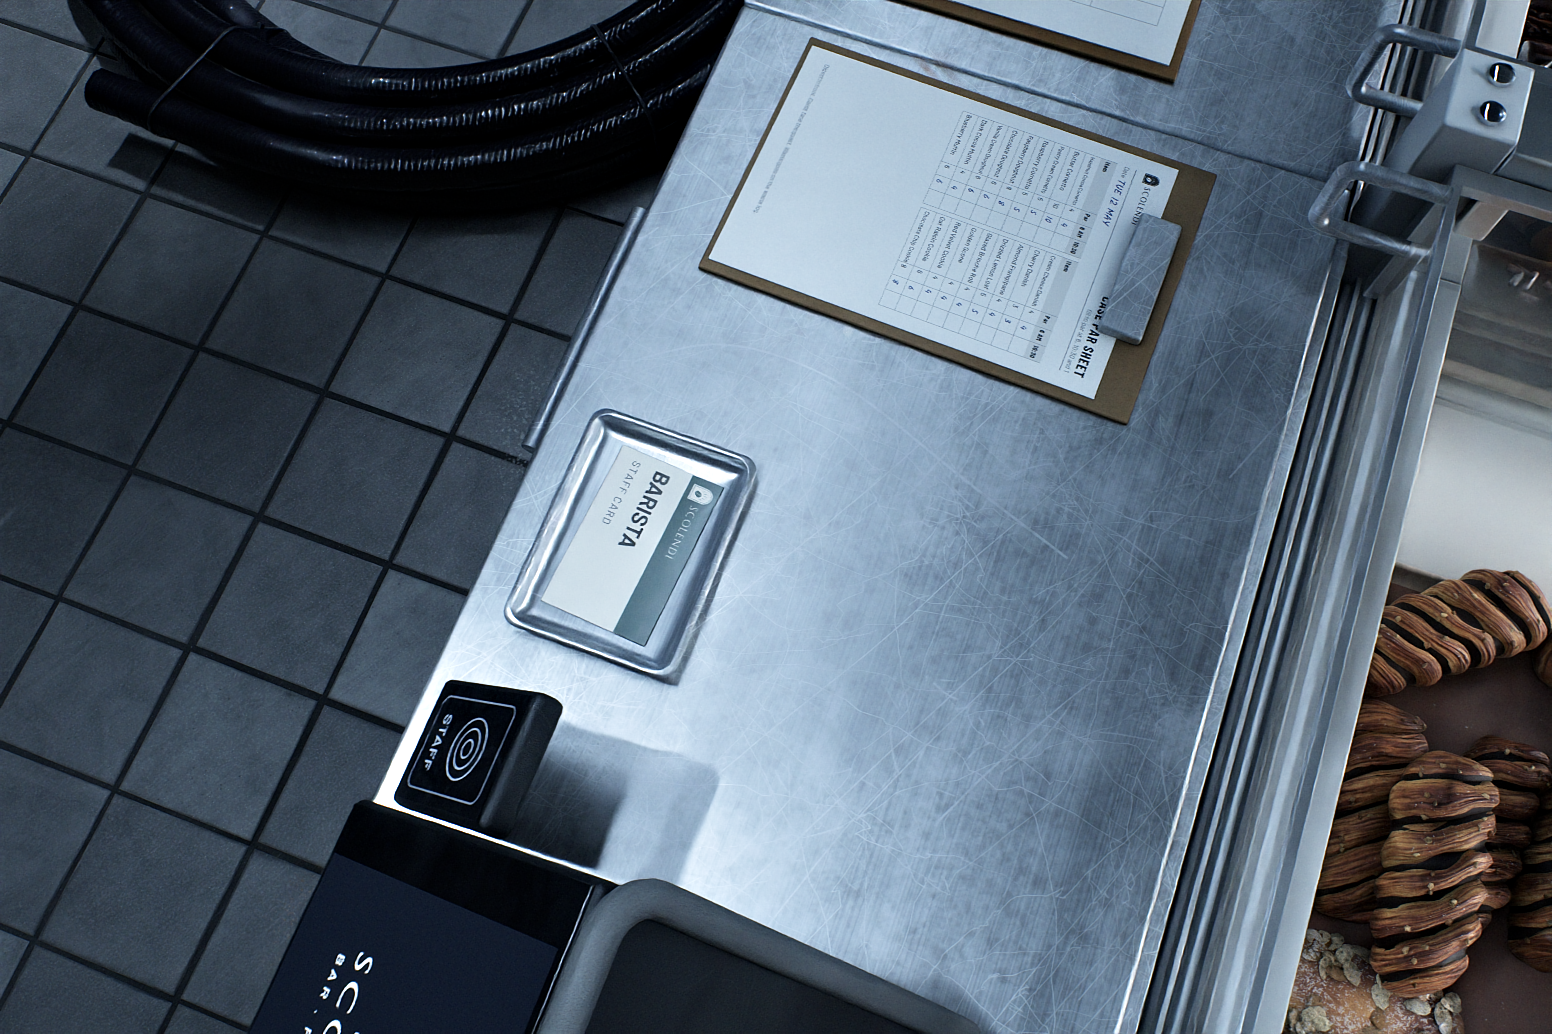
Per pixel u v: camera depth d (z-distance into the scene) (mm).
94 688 1462
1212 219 727
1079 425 689
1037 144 738
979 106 746
